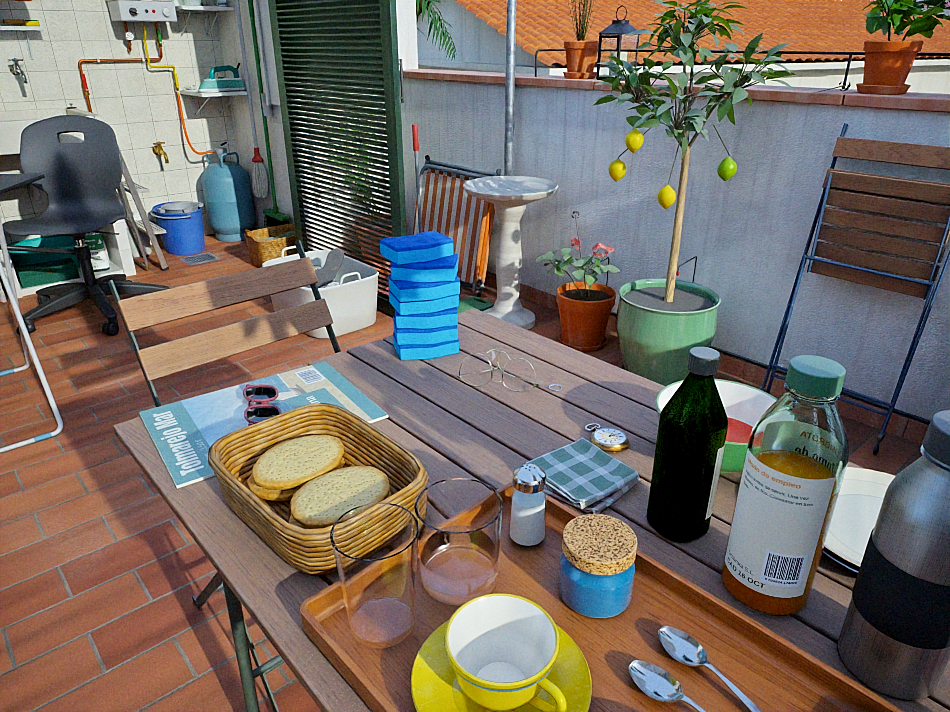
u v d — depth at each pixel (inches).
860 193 83.54
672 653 21.95
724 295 101.68
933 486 18.37
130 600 62.53
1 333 119.56
